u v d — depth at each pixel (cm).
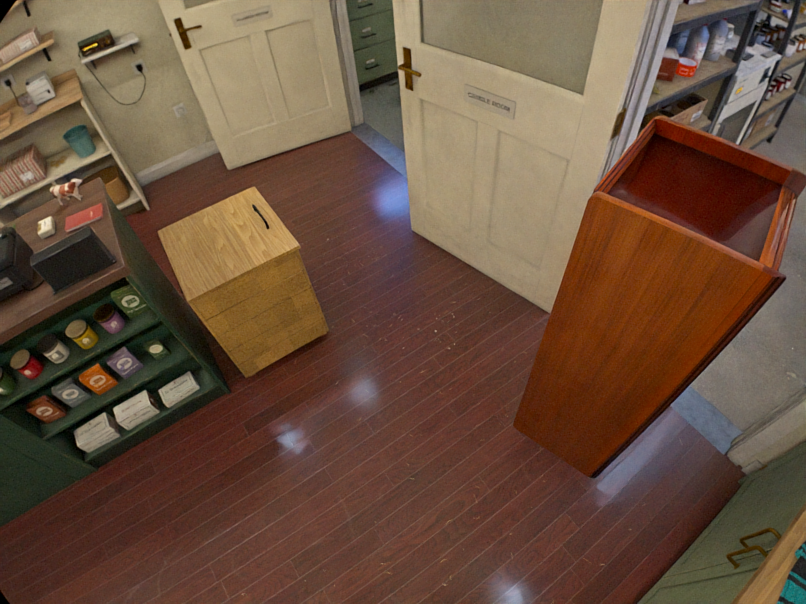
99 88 252.0
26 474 156.1
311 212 278.7
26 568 152.8
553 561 153.4
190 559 158.3
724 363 198.0
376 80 376.9
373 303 230.9
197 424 193.4
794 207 88.8
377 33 340.1
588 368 123.7
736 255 73.9
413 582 151.9
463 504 167.9
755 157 92.4
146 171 305.4
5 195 231.4
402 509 167.9
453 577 152.3
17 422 140.3
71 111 248.0
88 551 159.3
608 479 170.1
